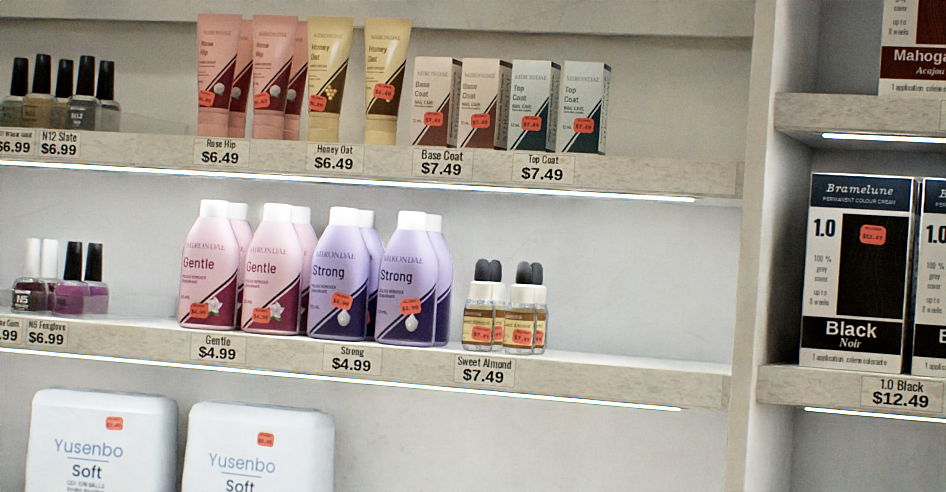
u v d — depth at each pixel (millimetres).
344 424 2047
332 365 1818
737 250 1921
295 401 2065
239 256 1900
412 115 1822
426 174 1793
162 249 2118
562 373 1748
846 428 1884
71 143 1910
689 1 1921
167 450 2020
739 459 1674
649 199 1867
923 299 1675
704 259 1931
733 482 1676
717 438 1923
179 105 2116
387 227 2037
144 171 2023
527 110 1788
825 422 1890
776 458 1815
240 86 1927
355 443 2043
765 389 1691
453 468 2008
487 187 1786
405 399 2026
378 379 1804
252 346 1844
